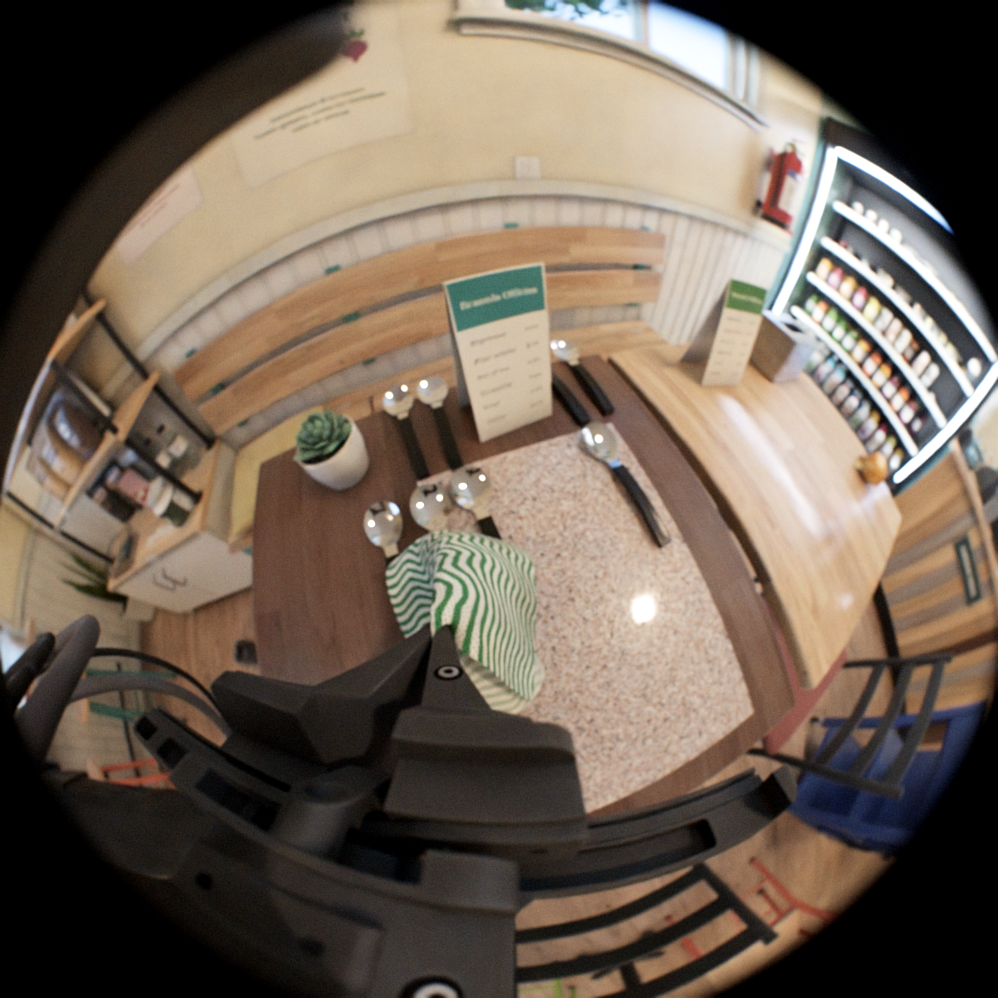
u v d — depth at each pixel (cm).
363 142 27.5
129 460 51.7
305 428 29.2
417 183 42.2
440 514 33.4
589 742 22.2
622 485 33.9
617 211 58.3
